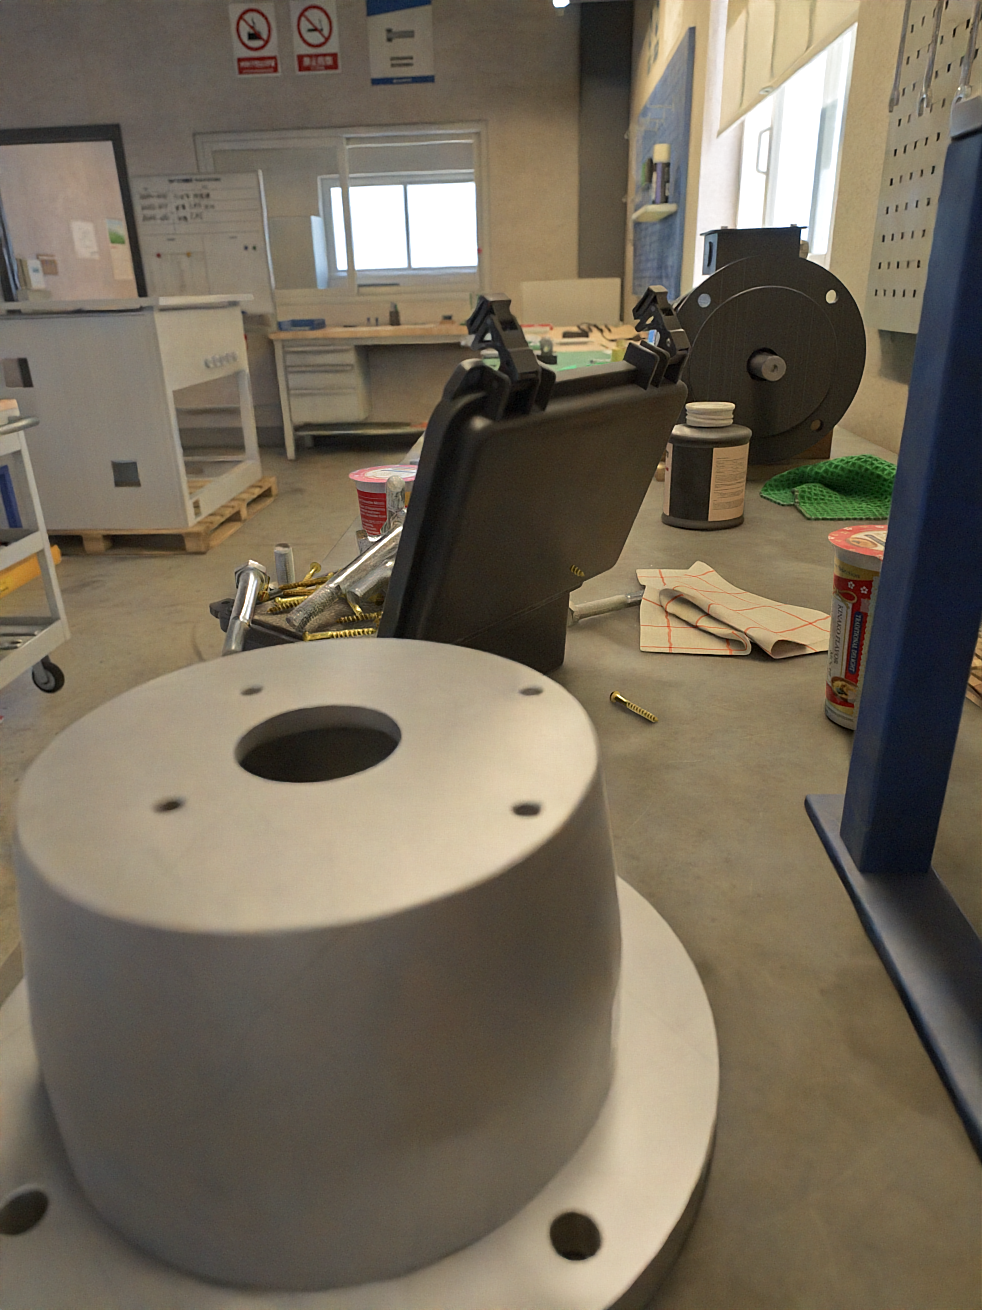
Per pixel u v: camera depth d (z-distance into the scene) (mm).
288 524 4460
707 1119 260
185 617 3221
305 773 361
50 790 241
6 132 5935
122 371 3716
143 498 3930
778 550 860
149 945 191
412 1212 215
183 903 195
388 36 5588
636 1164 248
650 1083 273
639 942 331
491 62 5610
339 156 5897
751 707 548
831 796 438
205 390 6540
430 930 196
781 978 336
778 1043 308
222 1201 208
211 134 5889
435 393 6442
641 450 488
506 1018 213
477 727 269
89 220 7820
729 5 2750
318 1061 196
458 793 234
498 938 207
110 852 214
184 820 226
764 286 1046
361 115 5772
